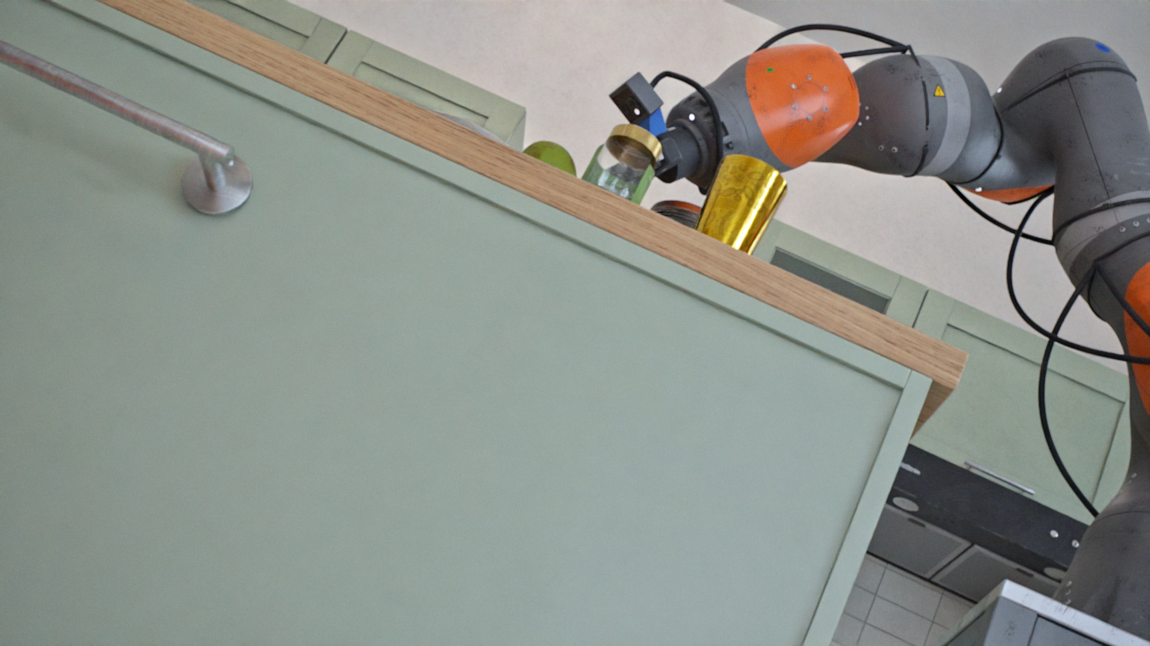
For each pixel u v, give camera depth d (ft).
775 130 4.873
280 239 3.754
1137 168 5.244
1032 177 5.641
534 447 3.583
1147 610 4.280
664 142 4.611
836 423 3.677
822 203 13.084
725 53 13.655
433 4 13.601
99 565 3.377
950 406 11.200
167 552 3.402
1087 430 11.216
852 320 3.777
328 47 12.012
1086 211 5.207
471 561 3.455
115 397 3.545
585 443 3.599
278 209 3.789
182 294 3.669
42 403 3.523
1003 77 13.087
